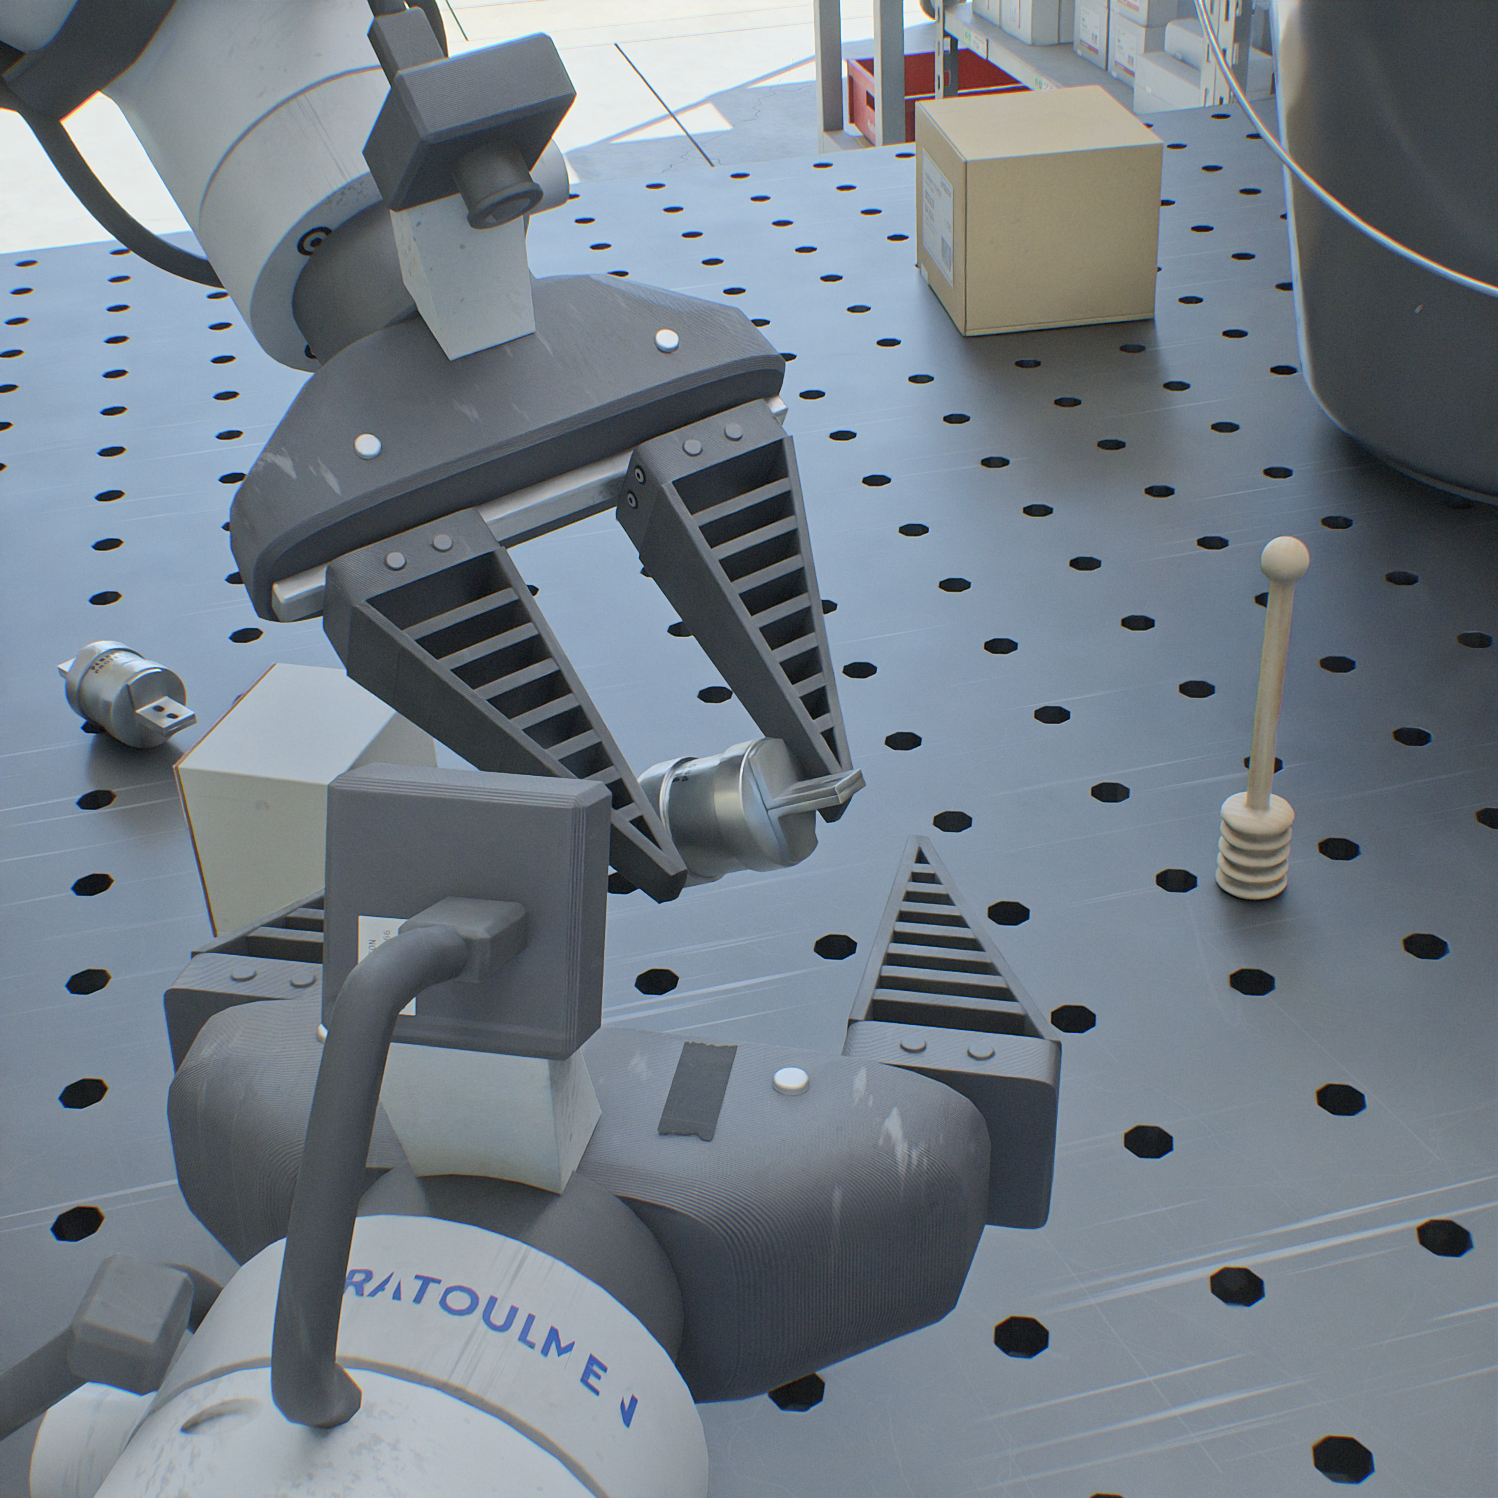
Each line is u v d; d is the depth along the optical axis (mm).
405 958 236
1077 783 651
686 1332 316
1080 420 897
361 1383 249
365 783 274
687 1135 315
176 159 492
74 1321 252
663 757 677
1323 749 660
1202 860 611
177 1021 371
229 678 738
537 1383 257
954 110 1018
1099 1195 496
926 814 640
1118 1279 472
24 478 902
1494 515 797
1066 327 994
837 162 1253
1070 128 979
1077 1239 484
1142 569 773
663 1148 313
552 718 441
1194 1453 430
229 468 900
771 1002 565
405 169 423
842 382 948
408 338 464
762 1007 563
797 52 5003
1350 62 735
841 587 774
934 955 381
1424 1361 448
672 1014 563
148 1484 241
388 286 469
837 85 3614
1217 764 656
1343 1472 438
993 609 753
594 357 473
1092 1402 443
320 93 474
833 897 605
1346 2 724
